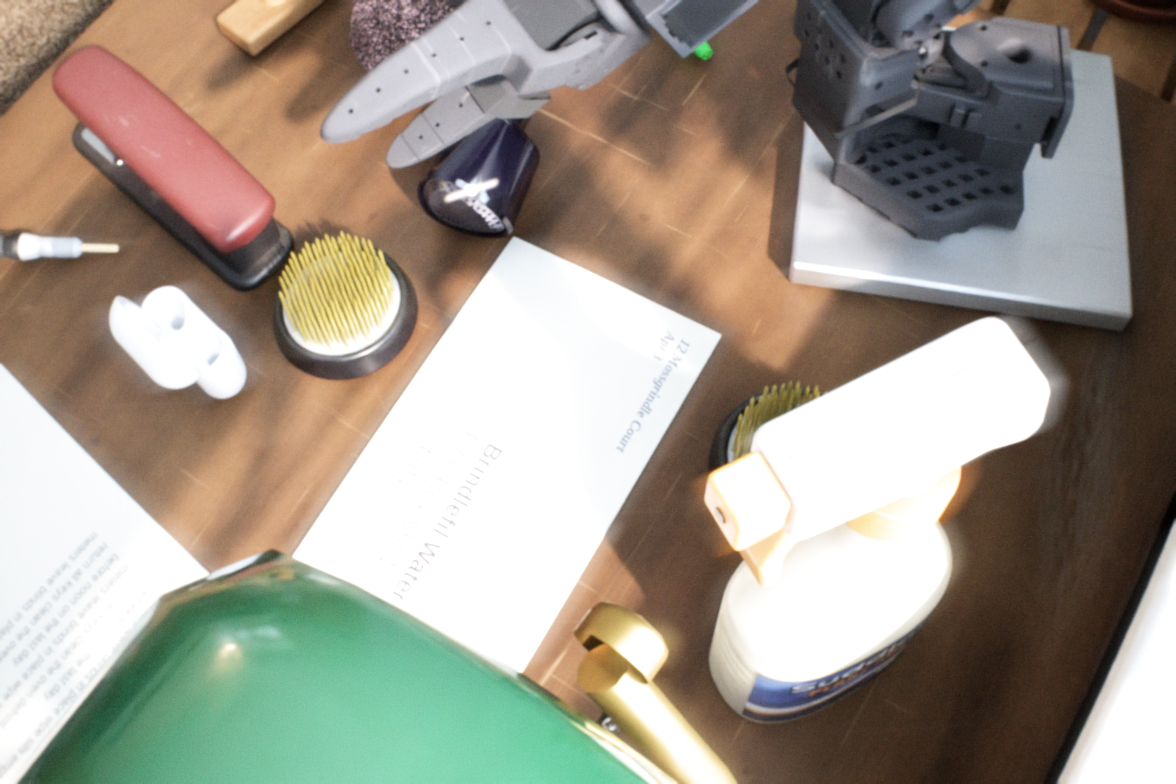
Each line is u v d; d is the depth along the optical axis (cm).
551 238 58.3
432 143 43.8
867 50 48.2
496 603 50.2
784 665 40.6
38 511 52.1
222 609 17.1
